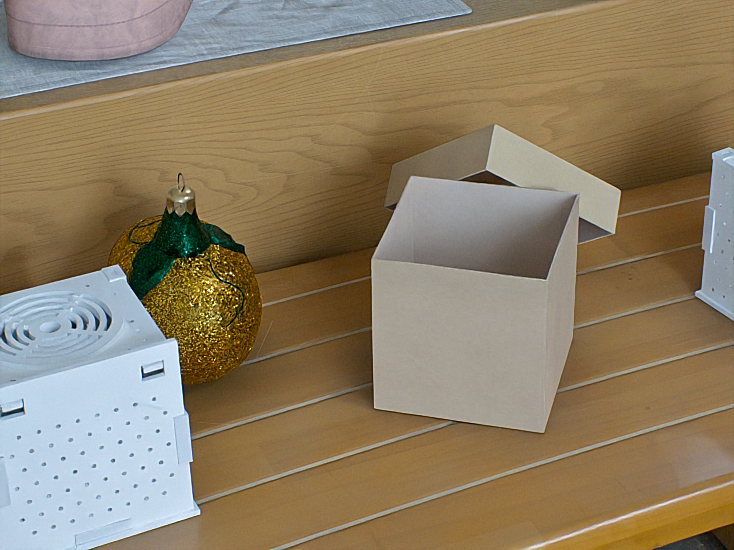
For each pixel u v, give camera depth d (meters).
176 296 0.949
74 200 1.058
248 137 1.084
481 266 1.026
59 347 0.857
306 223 1.132
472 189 1.000
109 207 1.069
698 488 0.912
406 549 0.872
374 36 1.099
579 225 1.061
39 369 0.842
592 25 1.145
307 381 1.005
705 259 1.059
